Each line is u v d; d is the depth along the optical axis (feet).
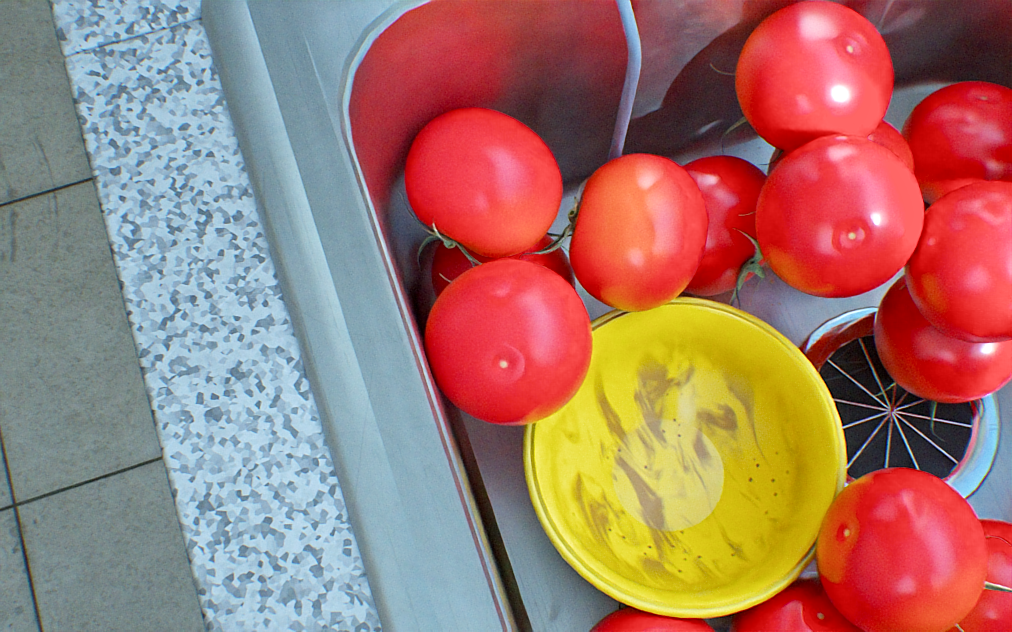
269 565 1.329
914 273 1.759
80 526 4.316
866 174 1.686
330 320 1.407
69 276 4.615
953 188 1.999
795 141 1.818
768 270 2.114
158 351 1.405
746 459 1.964
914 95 2.226
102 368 4.501
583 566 1.754
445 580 1.318
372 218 1.459
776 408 1.934
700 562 1.893
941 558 1.584
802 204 1.702
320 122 1.492
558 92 1.869
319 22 1.537
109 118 1.500
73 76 1.518
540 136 1.972
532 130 1.947
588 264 1.773
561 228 2.135
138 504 4.343
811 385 1.843
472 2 1.598
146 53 1.529
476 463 2.000
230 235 1.452
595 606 1.930
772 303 2.095
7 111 4.834
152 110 1.504
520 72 1.785
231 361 1.402
